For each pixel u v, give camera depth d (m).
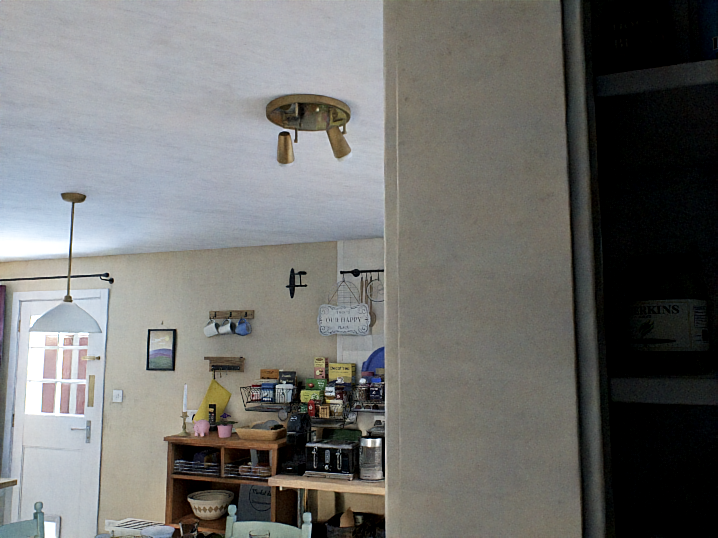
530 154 0.442
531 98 0.446
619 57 0.787
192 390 4.464
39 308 5.061
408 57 0.483
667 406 0.803
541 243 0.433
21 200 3.021
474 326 0.442
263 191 2.846
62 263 5.023
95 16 1.329
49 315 2.751
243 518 3.823
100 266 4.883
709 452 0.781
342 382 3.947
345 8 1.298
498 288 0.439
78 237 4.061
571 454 0.411
